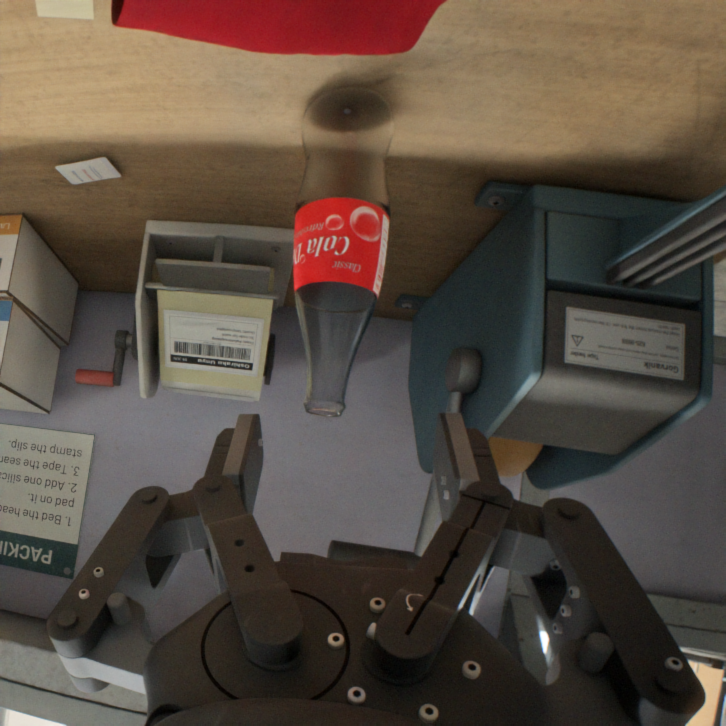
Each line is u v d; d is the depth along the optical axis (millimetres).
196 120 357
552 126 275
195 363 582
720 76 205
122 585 142
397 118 308
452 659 96
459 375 402
